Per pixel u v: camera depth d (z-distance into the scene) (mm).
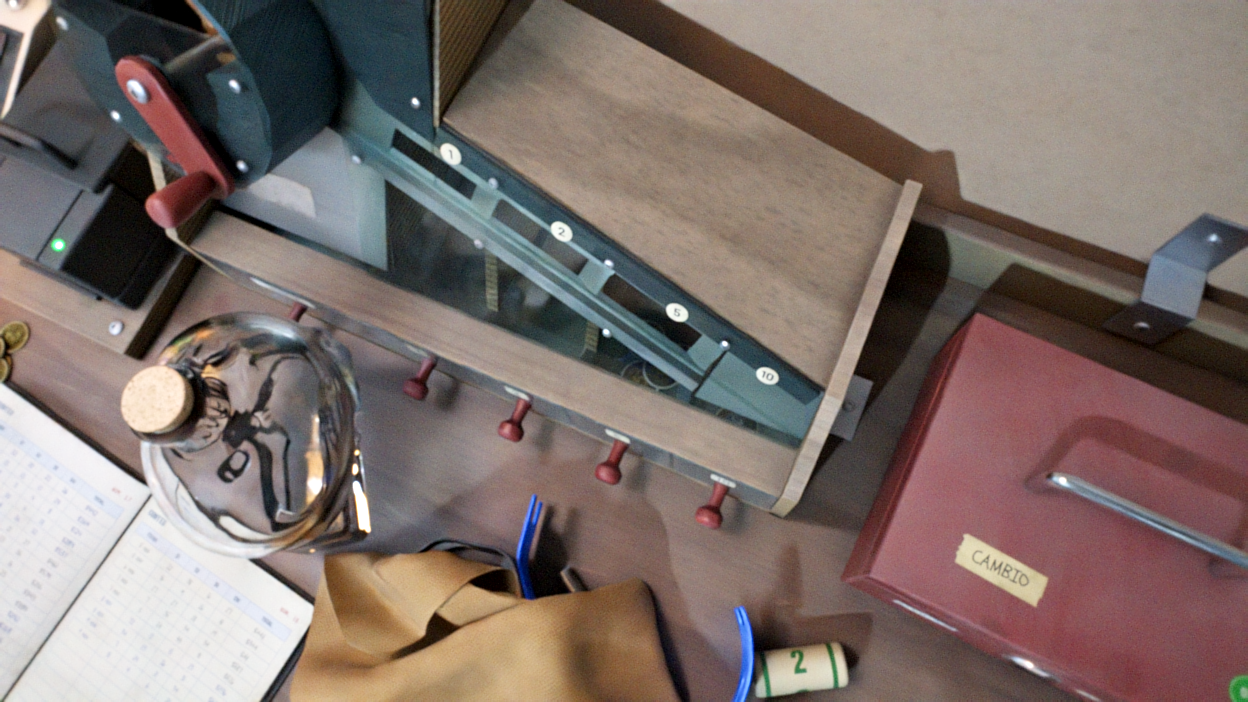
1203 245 429
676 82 409
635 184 395
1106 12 329
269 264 487
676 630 469
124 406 348
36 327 563
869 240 417
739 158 409
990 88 396
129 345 534
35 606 493
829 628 462
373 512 504
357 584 484
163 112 358
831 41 413
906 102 431
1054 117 395
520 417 484
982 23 361
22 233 481
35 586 496
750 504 481
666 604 474
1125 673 369
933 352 506
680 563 480
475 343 461
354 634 459
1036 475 385
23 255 478
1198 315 444
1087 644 374
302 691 450
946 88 409
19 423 531
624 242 389
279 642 478
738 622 465
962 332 441
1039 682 445
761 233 405
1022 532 391
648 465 499
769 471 426
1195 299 444
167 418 345
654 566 481
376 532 500
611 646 437
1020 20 351
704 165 404
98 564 504
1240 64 324
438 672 435
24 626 490
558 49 399
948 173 471
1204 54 327
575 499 496
